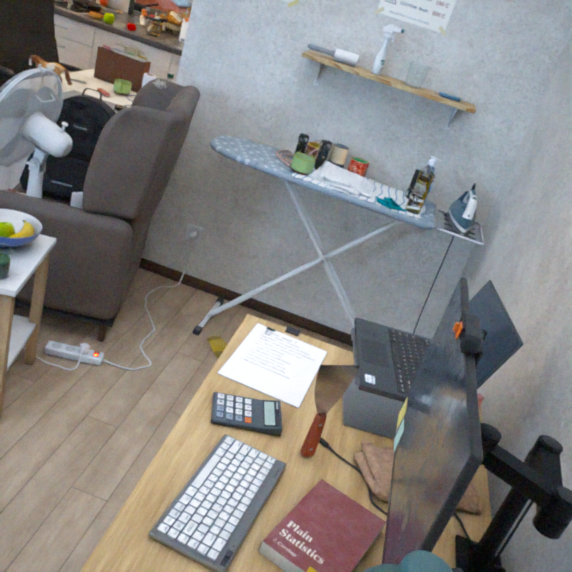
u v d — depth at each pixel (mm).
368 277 3245
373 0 2754
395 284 3227
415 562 610
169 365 2808
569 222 1761
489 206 2978
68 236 2550
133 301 3187
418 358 1606
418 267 3166
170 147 2486
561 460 1263
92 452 2242
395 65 2834
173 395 2637
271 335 1791
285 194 3174
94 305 2699
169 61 4641
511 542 1356
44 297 2675
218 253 3379
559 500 930
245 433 1403
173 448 1301
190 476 1247
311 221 2960
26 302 2707
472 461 717
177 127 2453
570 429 1274
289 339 1799
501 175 2913
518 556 1296
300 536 1156
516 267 2142
